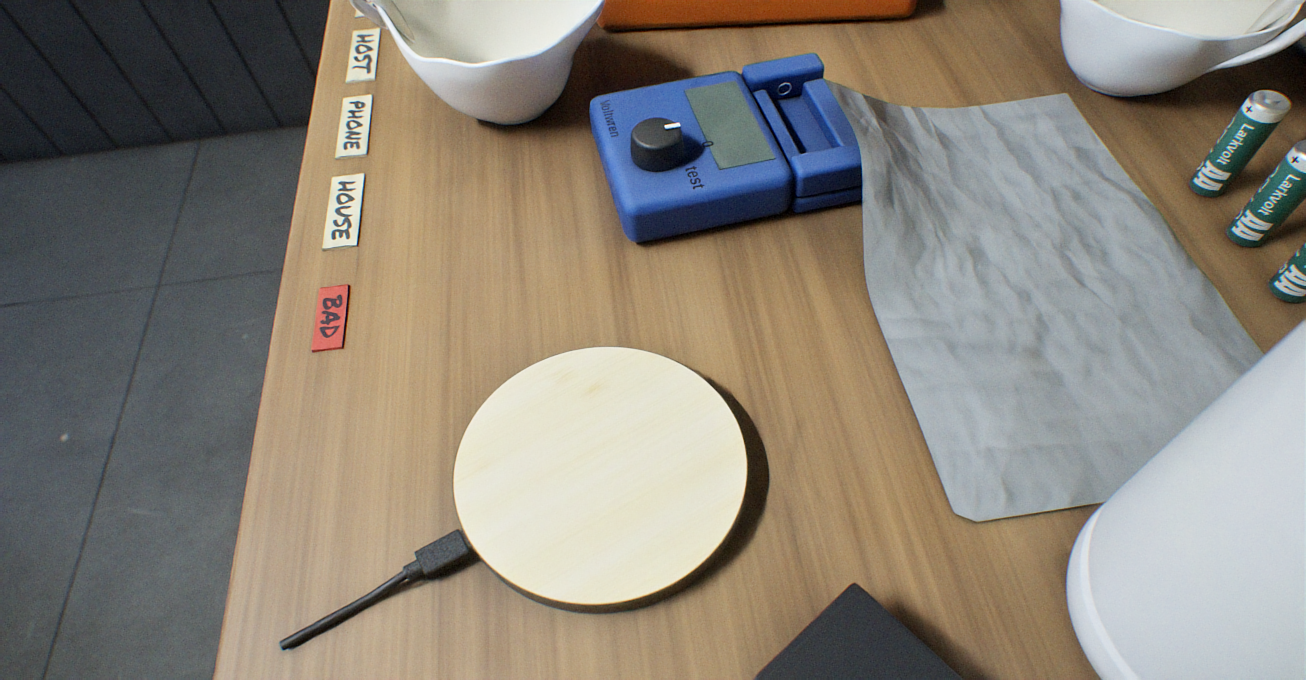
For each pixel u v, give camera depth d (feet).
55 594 3.919
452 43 1.329
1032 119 1.245
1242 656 0.567
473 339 1.065
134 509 4.164
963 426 0.935
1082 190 1.145
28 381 4.687
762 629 0.827
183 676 3.656
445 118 1.336
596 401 0.957
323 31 5.310
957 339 1.008
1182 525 0.592
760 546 0.879
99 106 5.565
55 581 3.958
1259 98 1.023
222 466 4.284
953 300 1.047
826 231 1.142
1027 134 1.226
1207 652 0.597
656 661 0.815
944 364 0.986
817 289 1.082
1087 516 0.878
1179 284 1.040
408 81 1.402
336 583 0.881
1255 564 0.524
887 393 0.982
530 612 0.851
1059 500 0.882
